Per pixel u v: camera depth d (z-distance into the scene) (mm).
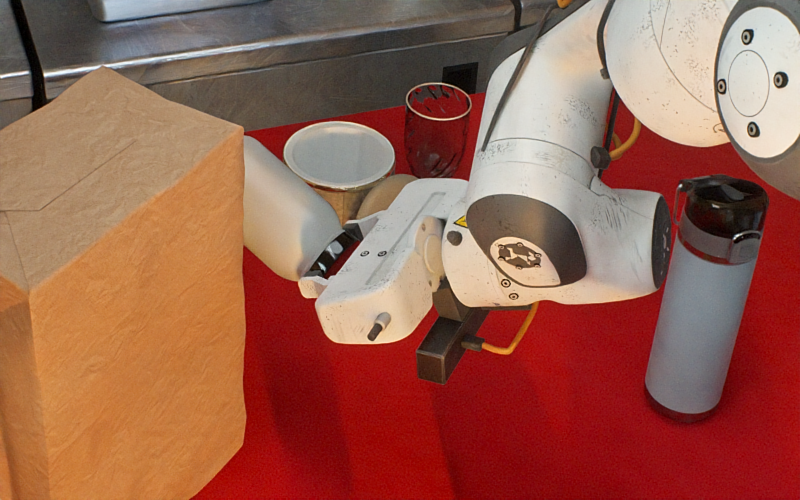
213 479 1312
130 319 1079
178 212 1091
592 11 958
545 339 1495
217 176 1119
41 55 1836
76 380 1045
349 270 1161
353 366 1445
